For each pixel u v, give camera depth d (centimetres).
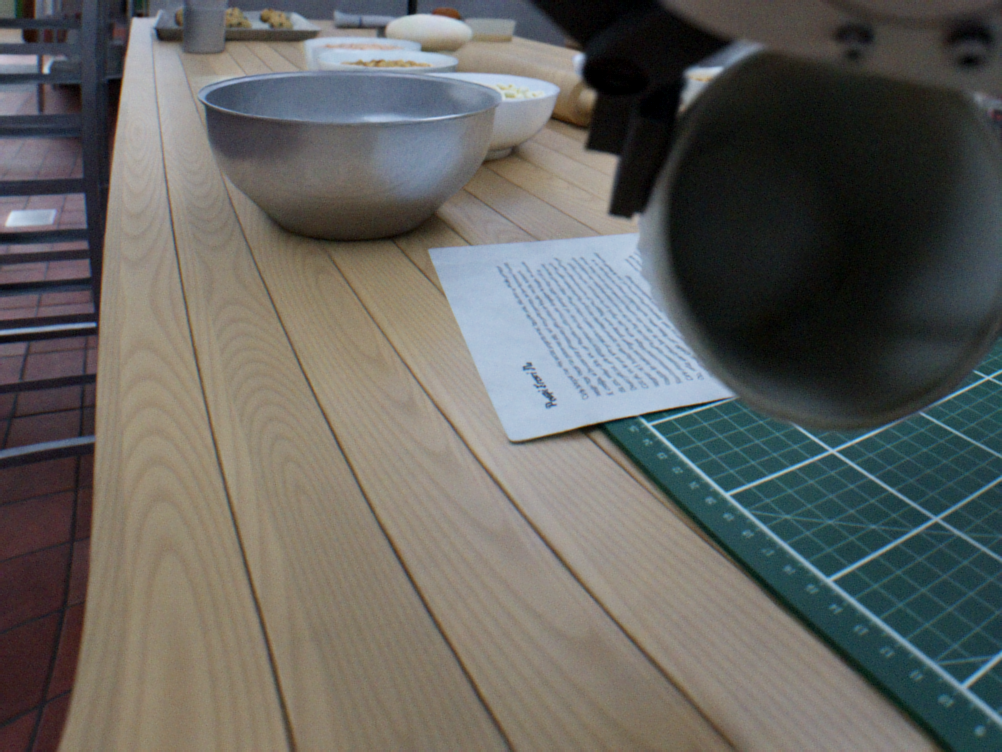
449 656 16.3
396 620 17.2
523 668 16.1
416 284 40.1
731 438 27.2
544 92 75.1
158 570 17.3
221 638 15.6
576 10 11.7
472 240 47.7
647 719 14.8
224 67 108.3
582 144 76.9
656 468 25.1
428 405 28.4
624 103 13.4
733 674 16.3
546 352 33.8
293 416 26.3
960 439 26.9
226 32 139.8
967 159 15.5
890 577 19.5
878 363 15.0
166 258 39.0
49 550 105.4
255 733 13.4
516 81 77.9
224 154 42.0
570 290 41.0
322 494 22.1
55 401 146.4
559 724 14.5
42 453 111.6
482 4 337.0
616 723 14.7
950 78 9.8
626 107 13.4
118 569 17.1
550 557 20.5
